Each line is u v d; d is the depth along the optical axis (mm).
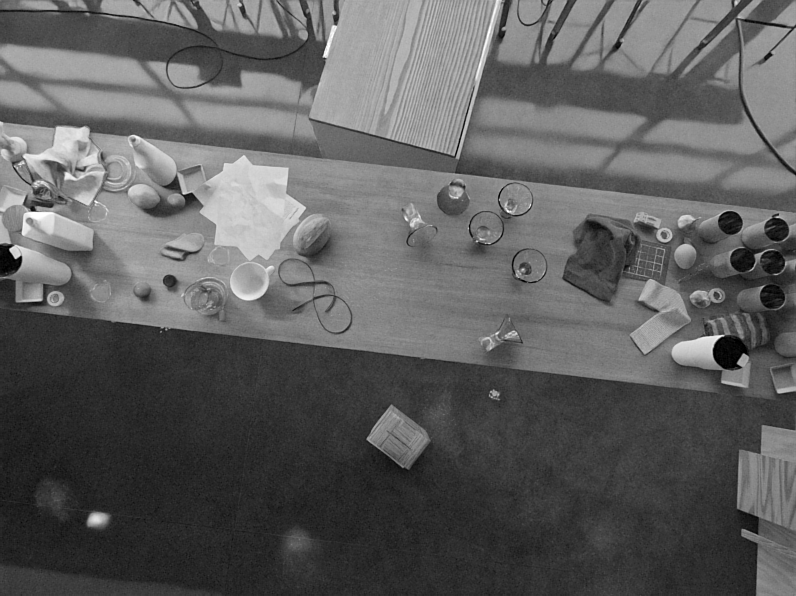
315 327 1459
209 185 1491
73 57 2699
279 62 2697
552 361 1449
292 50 2706
